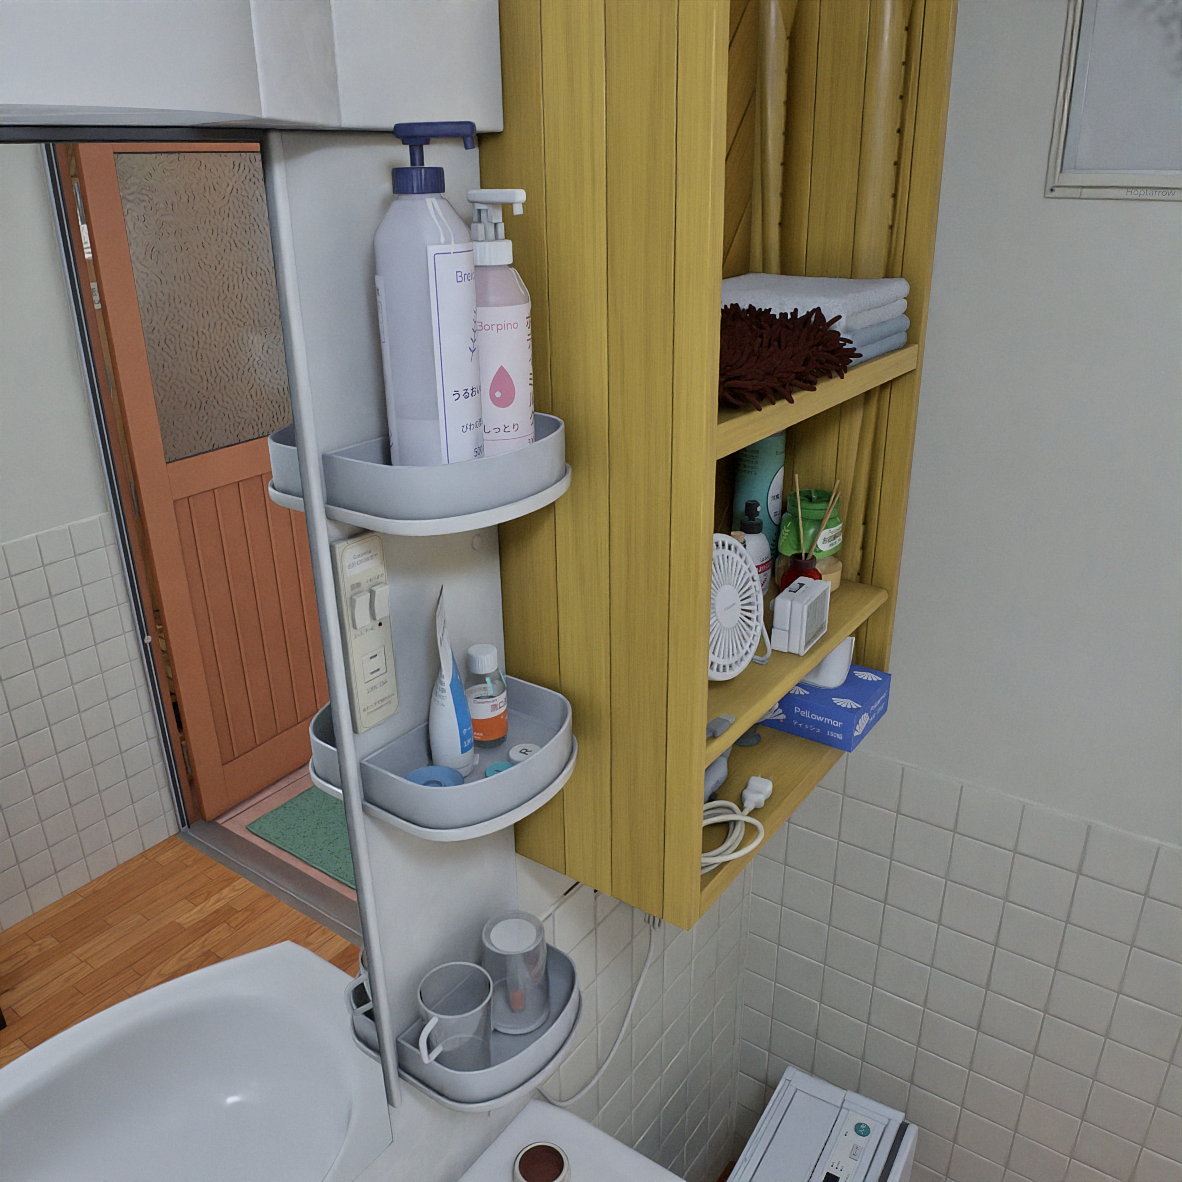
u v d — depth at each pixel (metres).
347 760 0.760
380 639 0.764
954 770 1.342
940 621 1.285
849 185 1.060
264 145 0.594
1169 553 1.096
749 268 1.159
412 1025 0.915
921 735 1.355
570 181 0.713
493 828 0.771
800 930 1.587
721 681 0.979
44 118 0.448
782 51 1.054
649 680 0.825
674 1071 1.528
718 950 1.568
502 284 0.704
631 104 0.666
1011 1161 1.488
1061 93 1.005
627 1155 1.078
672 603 0.785
